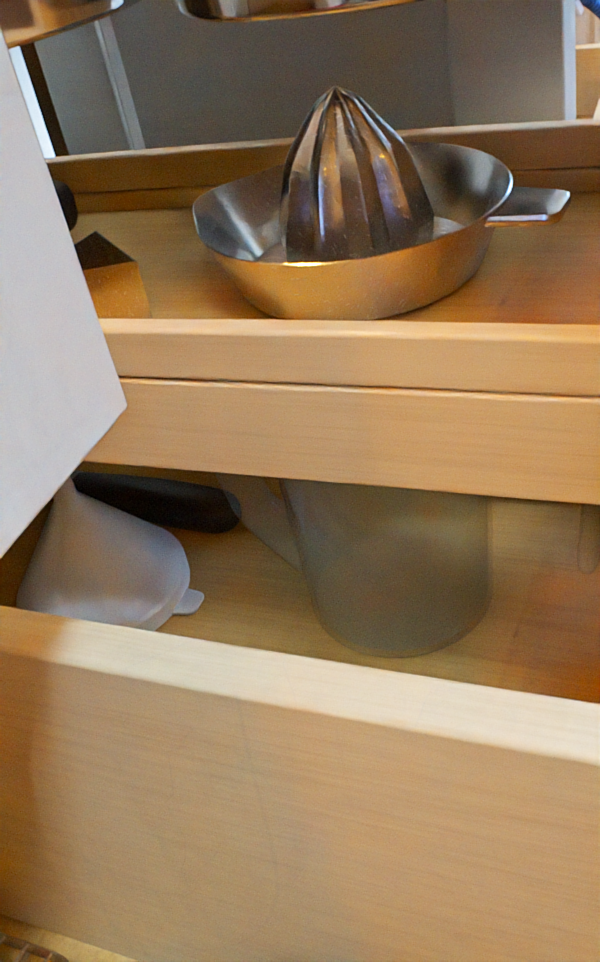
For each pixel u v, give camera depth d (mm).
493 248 368
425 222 351
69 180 492
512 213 316
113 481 560
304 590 491
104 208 496
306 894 280
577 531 487
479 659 431
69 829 315
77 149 594
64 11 302
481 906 246
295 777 236
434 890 249
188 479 593
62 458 196
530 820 210
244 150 444
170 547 510
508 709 202
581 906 227
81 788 289
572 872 219
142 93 550
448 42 430
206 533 546
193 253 422
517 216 315
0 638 252
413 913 263
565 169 396
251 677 224
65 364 194
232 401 304
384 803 229
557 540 485
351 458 302
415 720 205
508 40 412
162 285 399
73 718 260
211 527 534
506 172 346
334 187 330
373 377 277
